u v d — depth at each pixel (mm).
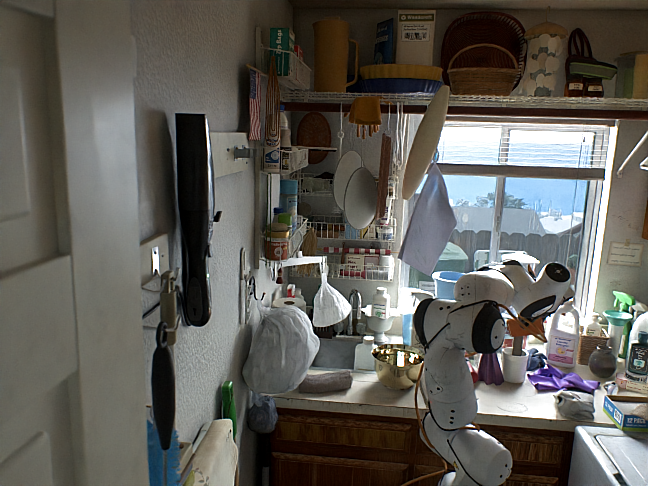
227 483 1262
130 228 518
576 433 1698
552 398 1886
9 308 359
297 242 1939
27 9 362
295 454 1890
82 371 450
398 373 1862
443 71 2121
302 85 1905
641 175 2218
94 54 441
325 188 2253
